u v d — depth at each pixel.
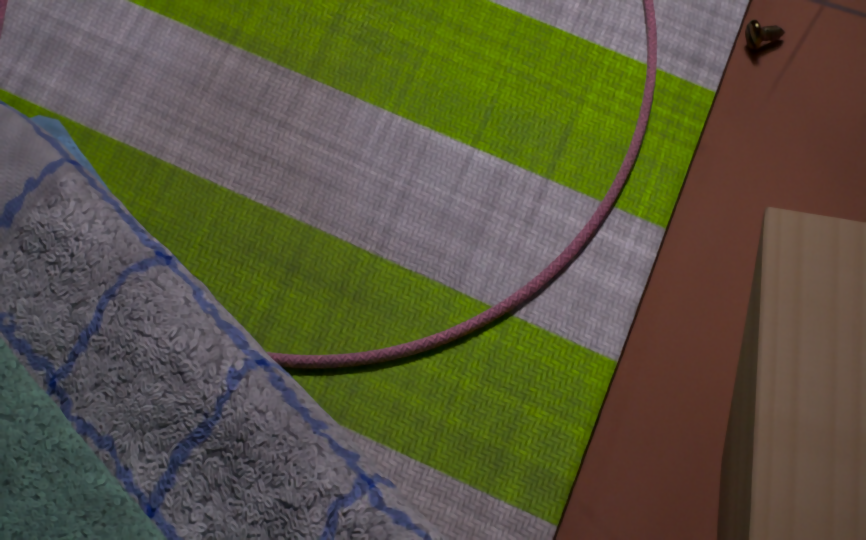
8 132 0.497
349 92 0.573
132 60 0.577
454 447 0.512
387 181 0.556
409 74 0.577
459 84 0.575
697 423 0.520
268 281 0.538
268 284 0.537
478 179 0.557
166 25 0.584
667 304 0.540
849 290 0.444
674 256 0.548
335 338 0.528
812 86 0.582
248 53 0.579
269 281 0.538
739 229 0.554
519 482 0.507
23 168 0.488
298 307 0.533
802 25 0.594
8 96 0.569
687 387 0.526
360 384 0.521
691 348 0.533
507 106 0.572
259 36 0.583
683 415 0.522
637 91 0.576
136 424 0.454
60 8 0.587
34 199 0.482
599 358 0.527
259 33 0.584
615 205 0.554
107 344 0.461
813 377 0.432
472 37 0.585
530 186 0.557
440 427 0.515
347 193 0.554
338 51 0.581
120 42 0.580
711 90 0.577
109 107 0.568
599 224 0.549
